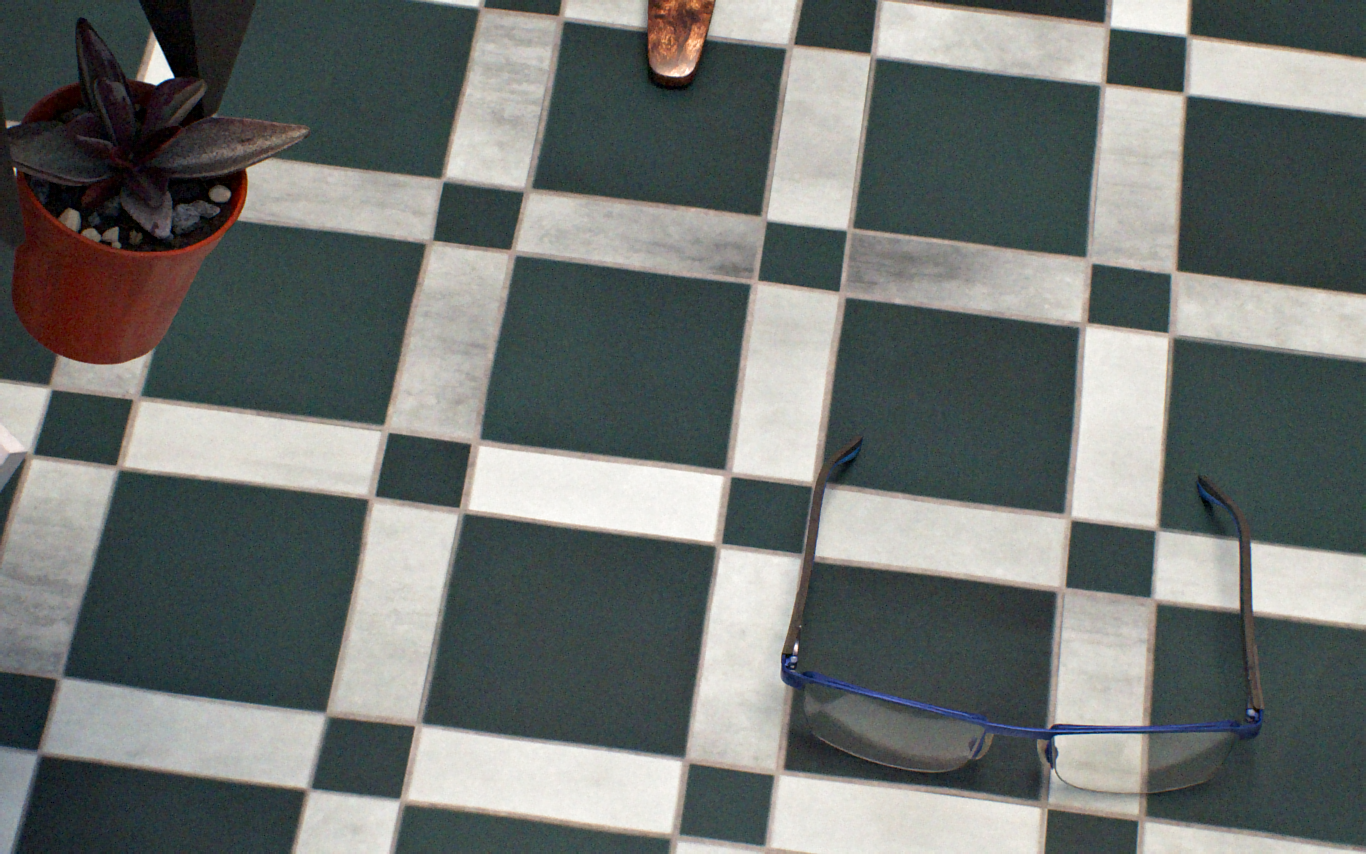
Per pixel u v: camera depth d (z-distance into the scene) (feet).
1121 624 3.954
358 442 4.055
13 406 4.064
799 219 4.274
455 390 4.103
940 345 4.172
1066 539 4.018
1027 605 3.963
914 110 4.384
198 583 3.934
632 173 4.305
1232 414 4.131
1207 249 4.274
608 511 4.013
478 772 3.808
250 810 3.769
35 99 4.334
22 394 4.074
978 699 3.888
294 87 4.363
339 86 4.367
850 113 4.376
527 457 4.052
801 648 3.917
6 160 2.837
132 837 3.744
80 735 3.814
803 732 3.854
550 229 4.249
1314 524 4.044
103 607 3.910
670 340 4.159
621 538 3.993
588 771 3.814
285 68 4.380
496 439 4.065
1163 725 3.735
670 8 4.398
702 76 4.402
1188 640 3.945
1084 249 4.266
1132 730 3.728
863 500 4.037
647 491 4.032
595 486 4.033
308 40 4.409
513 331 4.157
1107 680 3.910
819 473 3.952
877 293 4.213
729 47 4.432
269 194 4.262
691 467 4.054
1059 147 4.359
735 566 3.977
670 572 3.969
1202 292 4.235
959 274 4.235
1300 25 4.495
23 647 3.875
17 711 3.828
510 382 4.114
